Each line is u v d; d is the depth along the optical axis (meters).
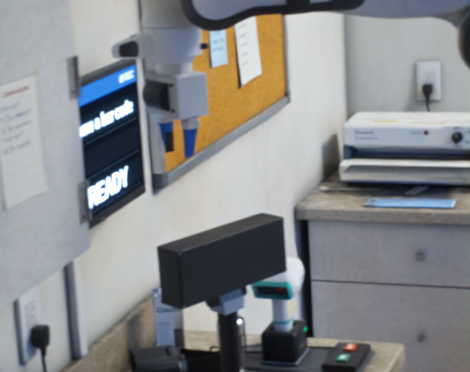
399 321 3.728
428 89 4.111
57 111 1.814
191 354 2.620
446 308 3.676
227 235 2.210
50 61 1.792
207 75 3.027
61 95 1.824
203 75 2.068
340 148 4.174
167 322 2.624
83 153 2.304
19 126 1.715
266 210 3.497
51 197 1.804
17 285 1.722
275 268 2.292
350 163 3.895
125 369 2.626
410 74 4.151
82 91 2.296
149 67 2.724
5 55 1.679
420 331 3.715
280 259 2.297
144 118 2.735
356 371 2.535
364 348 2.614
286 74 3.565
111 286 2.605
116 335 2.582
